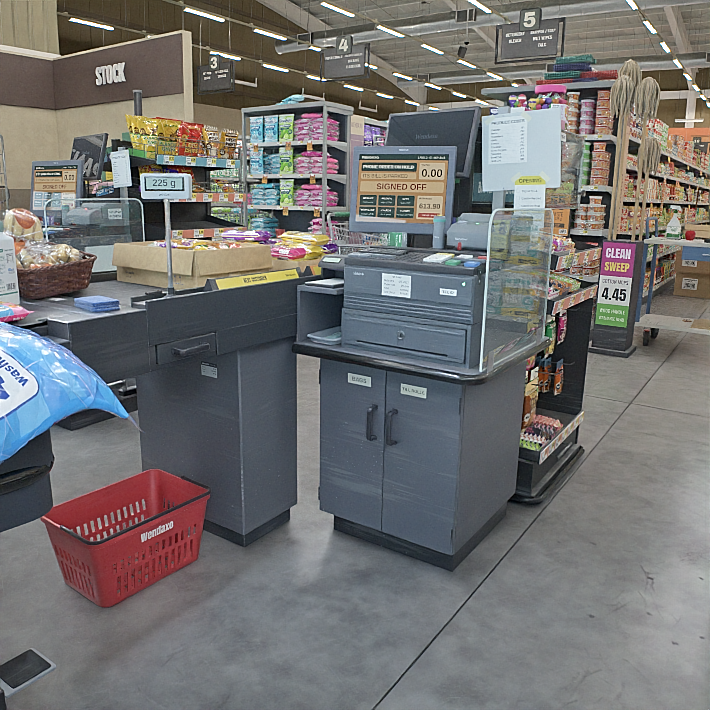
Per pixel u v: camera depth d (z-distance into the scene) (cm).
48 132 980.0
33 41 938.7
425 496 192.5
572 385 289.8
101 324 145.6
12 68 914.1
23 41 928.9
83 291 183.0
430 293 178.6
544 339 215.2
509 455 221.9
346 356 192.1
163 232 333.9
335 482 211.7
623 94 441.6
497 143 213.4
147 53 841.5
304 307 204.6
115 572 194.4
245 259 194.9
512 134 210.0
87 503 196.2
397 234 206.8
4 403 71.0
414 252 195.0
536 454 240.0
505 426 213.7
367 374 196.1
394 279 184.3
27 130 951.8
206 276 185.1
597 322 485.7
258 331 190.7
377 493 202.6
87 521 196.3
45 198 327.6
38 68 946.5
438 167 209.9
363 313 192.4
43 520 181.0
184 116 828.4
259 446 206.8
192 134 341.4
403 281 182.7
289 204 677.2
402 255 191.5
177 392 212.1
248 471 204.1
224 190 369.0
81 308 155.3
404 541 207.6
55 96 973.5
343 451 207.2
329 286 195.9
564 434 263.9
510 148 211.2
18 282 165.7
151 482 215.0
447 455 185.5
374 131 726.1
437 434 186.0
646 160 485.1
